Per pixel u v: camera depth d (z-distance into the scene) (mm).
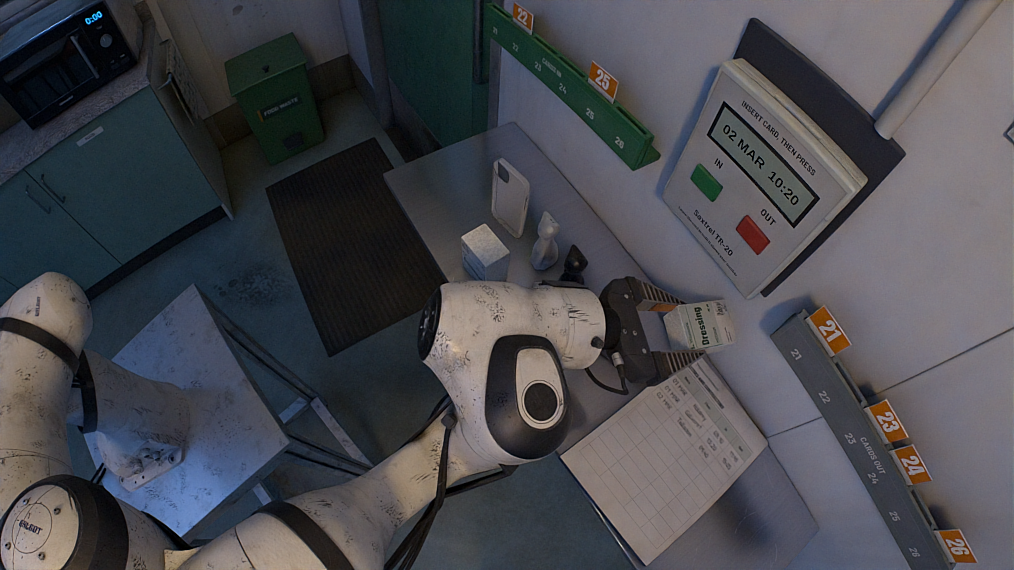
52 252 1243
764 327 553
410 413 1521
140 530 226
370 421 1499
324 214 1881
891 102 253
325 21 1850
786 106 346
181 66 1407
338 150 2067
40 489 174
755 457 608
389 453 1452
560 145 820
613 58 572
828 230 382
